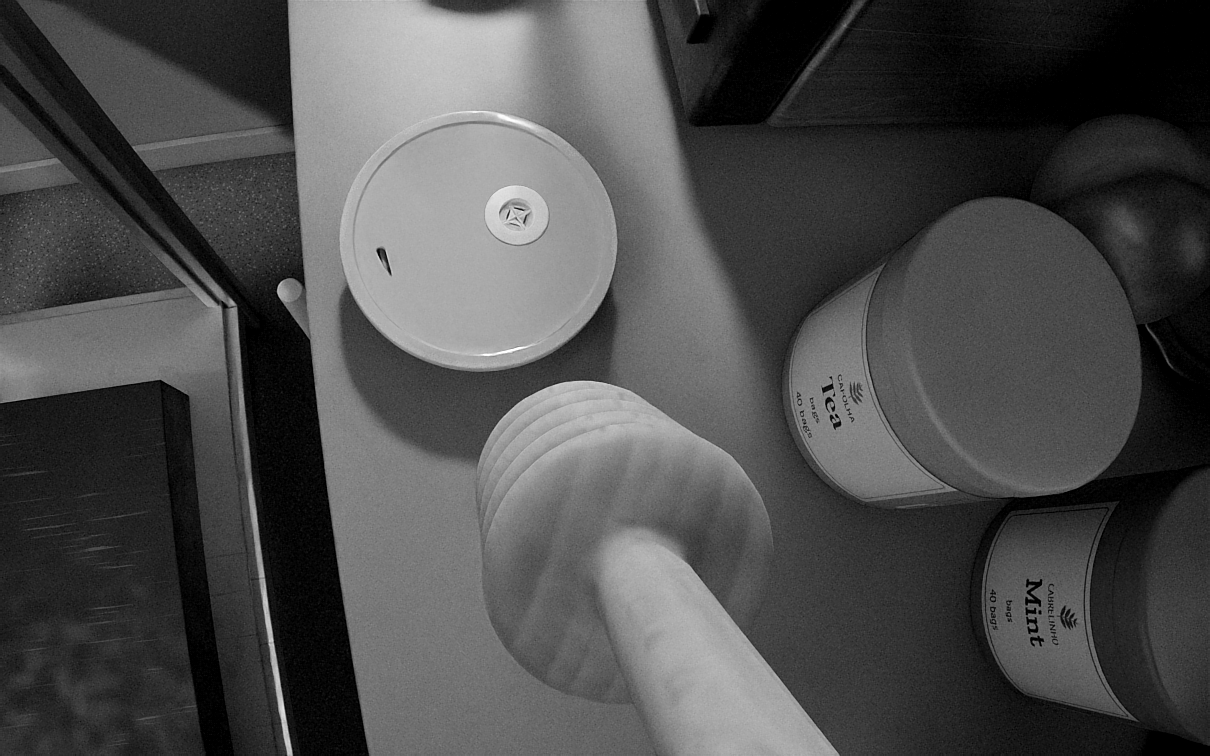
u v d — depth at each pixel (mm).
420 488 248
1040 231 208
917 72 252
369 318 235
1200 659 190
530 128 257
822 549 266
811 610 261
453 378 257
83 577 793
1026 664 242
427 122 251
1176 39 246
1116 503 220
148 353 951
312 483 1097
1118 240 246
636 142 287
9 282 1074
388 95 274
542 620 50
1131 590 195
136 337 952
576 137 283
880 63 243
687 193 286
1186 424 307
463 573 245
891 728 257
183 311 969
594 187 256
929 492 223
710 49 241
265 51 947
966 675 266
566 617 50
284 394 1115
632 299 273
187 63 930
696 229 283
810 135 300
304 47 273
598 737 241
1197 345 317
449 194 248
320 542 1082
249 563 932
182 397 921
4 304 1066
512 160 254
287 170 1184
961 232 203
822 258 290
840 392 231
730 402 272
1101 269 210
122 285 1104
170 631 799
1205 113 317
